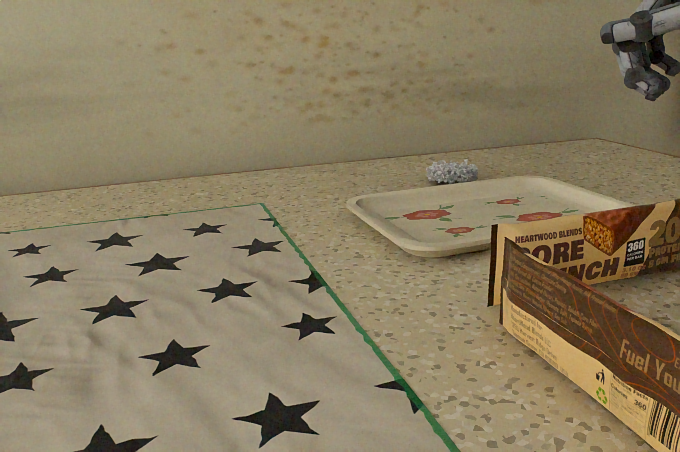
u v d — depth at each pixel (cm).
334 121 91.0
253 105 86.6
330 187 76.2
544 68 99.3
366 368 35.6
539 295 34.3
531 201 66.3
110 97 80.5
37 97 77.8
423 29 91.1
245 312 43.1
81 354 38.0
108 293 46.9
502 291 39.5
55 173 81.1
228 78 84.5
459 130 97.8
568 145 97.6
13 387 34.6
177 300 45.3
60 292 47.3
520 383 33.8
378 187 75.6
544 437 29.3
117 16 78.0
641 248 45.2
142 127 82.9
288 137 89.5
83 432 30.5
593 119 105.2
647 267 45.9
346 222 62.5
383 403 32.2
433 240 55.2
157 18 79.5
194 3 80.4
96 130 81.1
